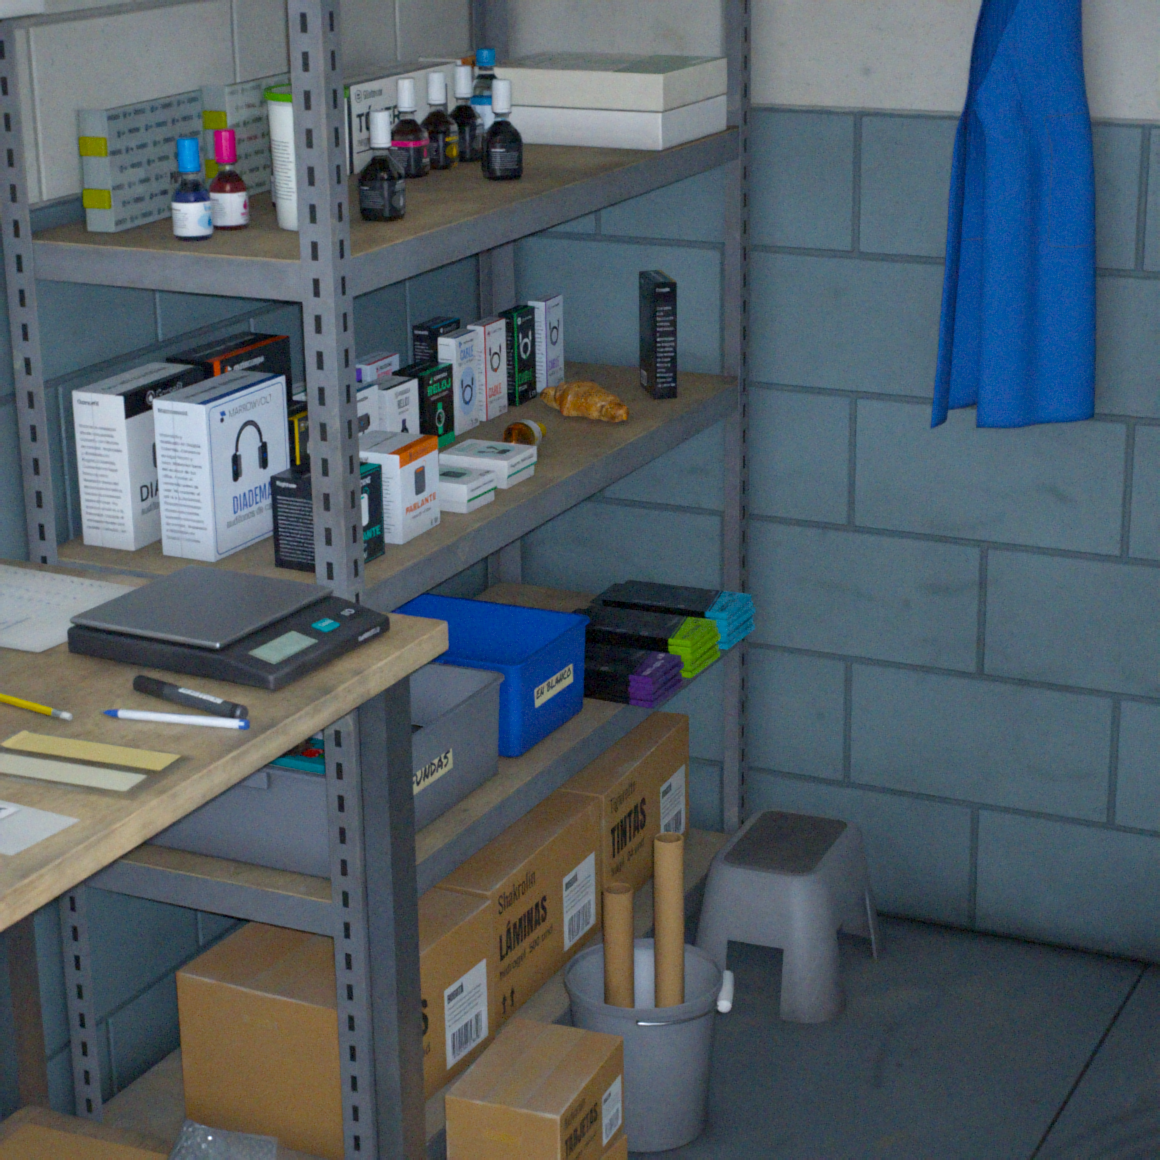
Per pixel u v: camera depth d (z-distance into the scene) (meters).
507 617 3.406
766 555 3.754
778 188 3.584
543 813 3.463
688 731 3.823
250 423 2.860
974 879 3.759
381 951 2.583
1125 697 3.575
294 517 2.777
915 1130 3.229
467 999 3.175
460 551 2.920
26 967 2.849
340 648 2.412
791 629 3.770
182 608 2.444
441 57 3.431
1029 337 3.380
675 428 3.446
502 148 3.082
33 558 2.866
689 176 3.638
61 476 2.912
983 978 3.631
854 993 3.592
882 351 3.584
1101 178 3.380
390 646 2.450
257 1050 2.993
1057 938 3.722
